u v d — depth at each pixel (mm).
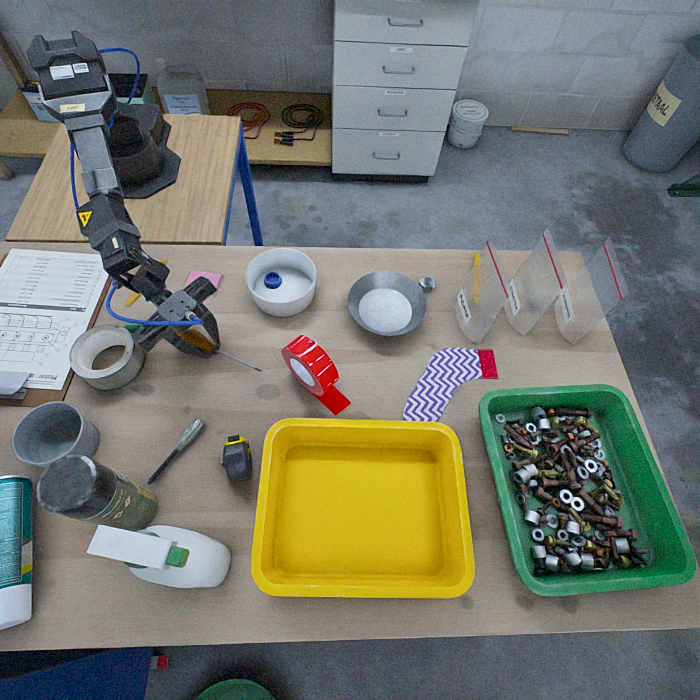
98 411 717
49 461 606
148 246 897
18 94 2224
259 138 2148
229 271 876
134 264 636
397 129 1949
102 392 734
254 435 711
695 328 1905
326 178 2264
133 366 732
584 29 2132
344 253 915
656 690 1254
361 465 693
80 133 655
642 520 670
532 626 598
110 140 971
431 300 866
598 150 2501
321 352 680
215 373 762
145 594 593
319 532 640
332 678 1229
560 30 2135
